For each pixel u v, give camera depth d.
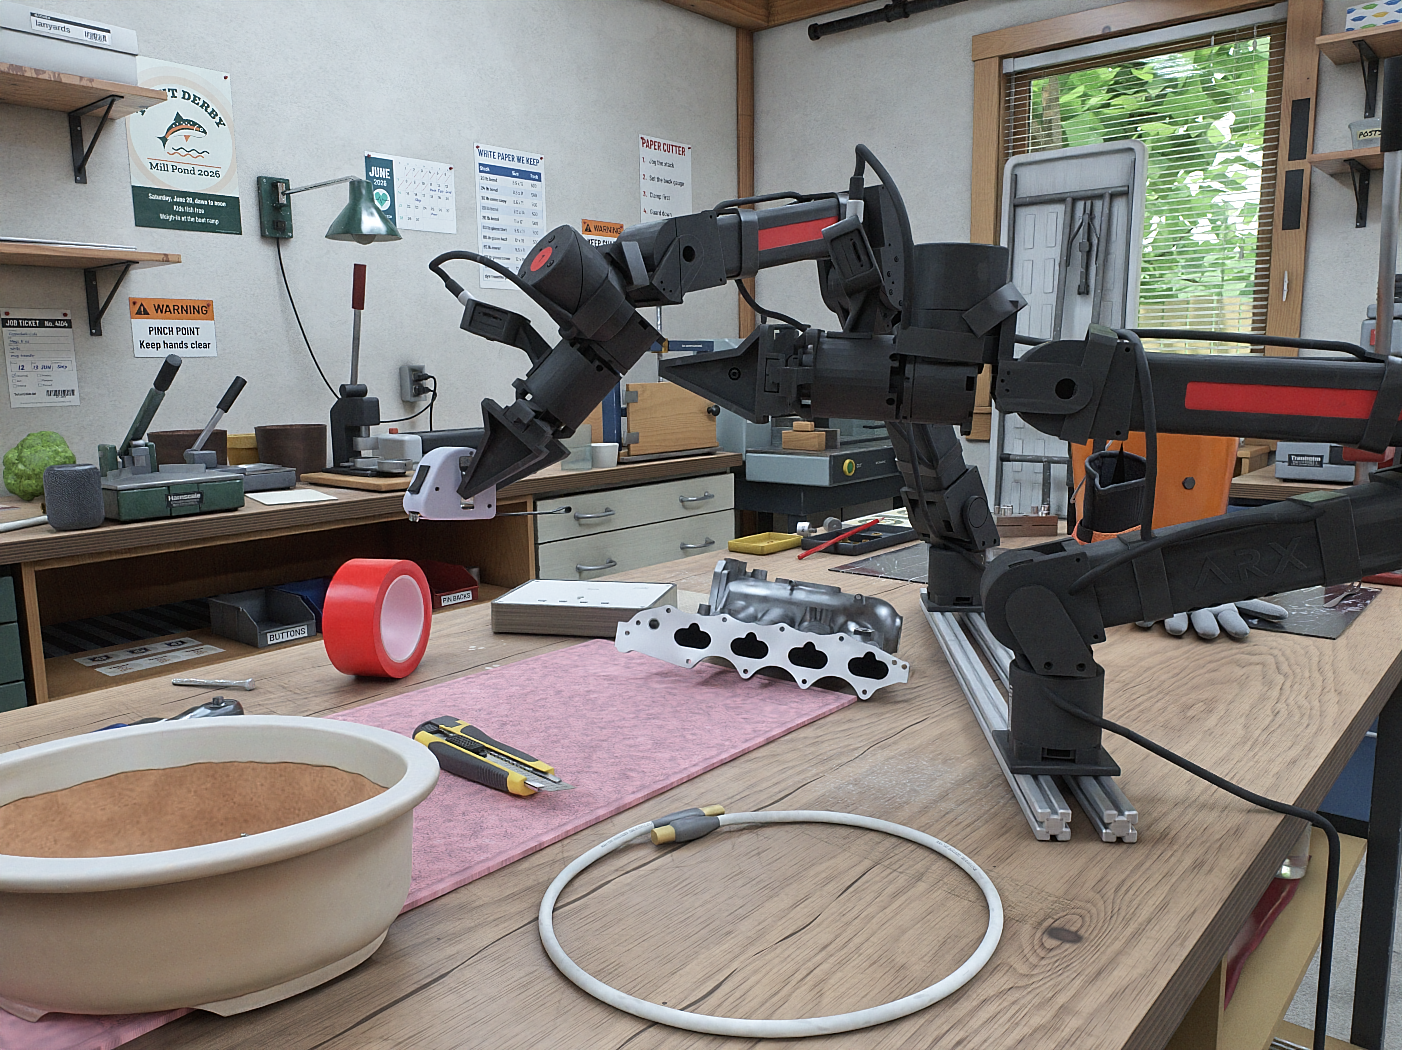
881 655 0.913
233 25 2.642
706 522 3.090
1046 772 0.694
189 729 0.600
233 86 2.655
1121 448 1.149
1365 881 1.583
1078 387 0.653
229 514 1.995
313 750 0.598
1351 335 2.991
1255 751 0.787
